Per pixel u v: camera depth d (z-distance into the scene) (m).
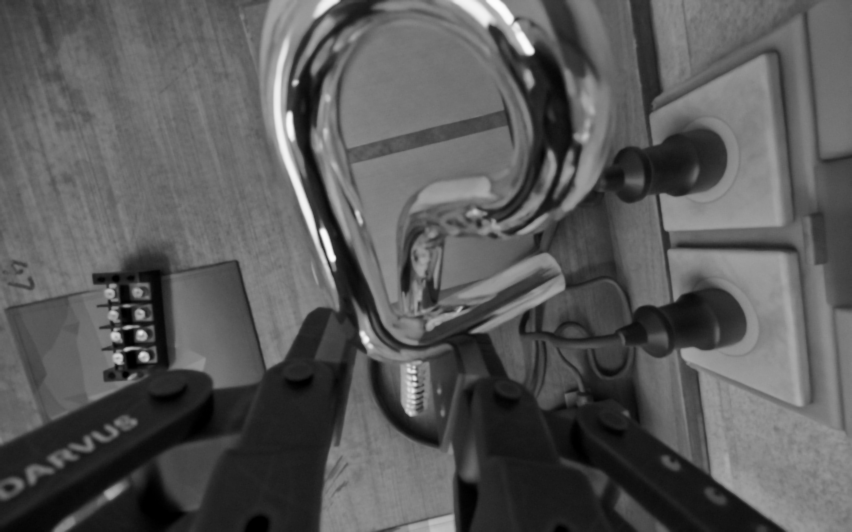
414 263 0.086
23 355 0.377
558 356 0.398
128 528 0.056
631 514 0.438
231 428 0.058
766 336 0.201
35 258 0.371
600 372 0.413
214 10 0.362
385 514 0.419
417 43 0.293
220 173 0.375
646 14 0.310
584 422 0.066
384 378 0.405
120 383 0.386
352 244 0.065
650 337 0.217
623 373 0.410
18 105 0.358
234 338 0.389
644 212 0.342
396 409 0.409
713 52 0.267
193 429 0.056
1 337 0.376
